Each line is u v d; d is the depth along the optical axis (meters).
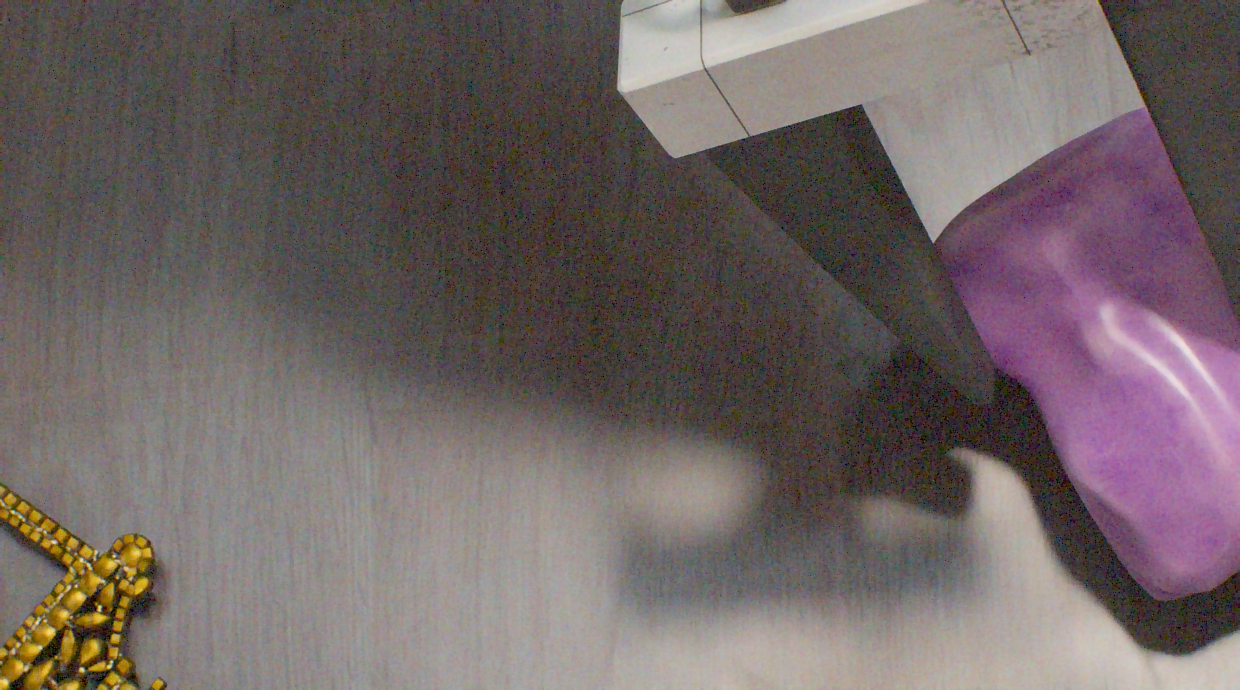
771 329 0.704
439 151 0.733
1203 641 0.661
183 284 0.725
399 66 0.744
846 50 0.480
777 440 0.692
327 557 0.692
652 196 0.721
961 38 0.476
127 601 0.682
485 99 0.737
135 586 0.682
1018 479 0.681
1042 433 0.685
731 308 0.707
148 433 0.710
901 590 0.674
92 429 0.712
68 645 0.680
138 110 0.747
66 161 0.744
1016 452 0.684
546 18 0.745
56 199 0.739
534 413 0.701
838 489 0.685
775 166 0.582
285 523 0.697
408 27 0.748
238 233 0.730
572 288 0.714
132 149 0.743
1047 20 0.471
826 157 0.579
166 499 0.702
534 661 0.676
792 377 0.698
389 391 0.708
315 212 0.730
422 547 0.691
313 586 0.689
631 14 0.501
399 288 0.719
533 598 0.683
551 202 0.724
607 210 0.721
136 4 0.761
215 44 0.753
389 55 0.746
